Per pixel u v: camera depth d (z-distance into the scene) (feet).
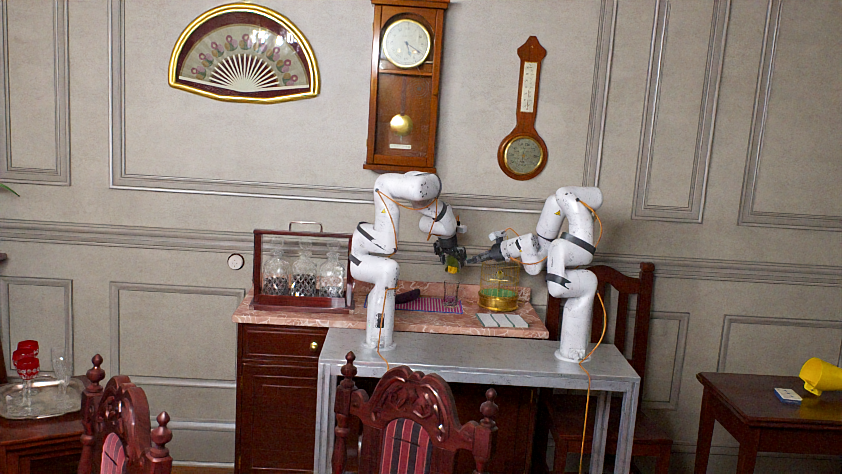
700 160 11.154
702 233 11.378
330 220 11.179
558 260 8.729
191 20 10.619
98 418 5.898
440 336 9.575
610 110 11.012
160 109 10.823
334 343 9.063
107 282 11.246
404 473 6.322
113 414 5.730
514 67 10.863
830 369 9.225
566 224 11.293
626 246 11.379
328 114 10.904
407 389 6.298
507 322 10.060
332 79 10.819
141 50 10.671
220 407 11.644
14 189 10.964
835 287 11.589
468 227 11.257
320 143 10.975
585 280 8.829
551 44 10.821
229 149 10.952
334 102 10.877
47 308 11.290
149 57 10.692
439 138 11.012
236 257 11.119
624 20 10.791
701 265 11.370
